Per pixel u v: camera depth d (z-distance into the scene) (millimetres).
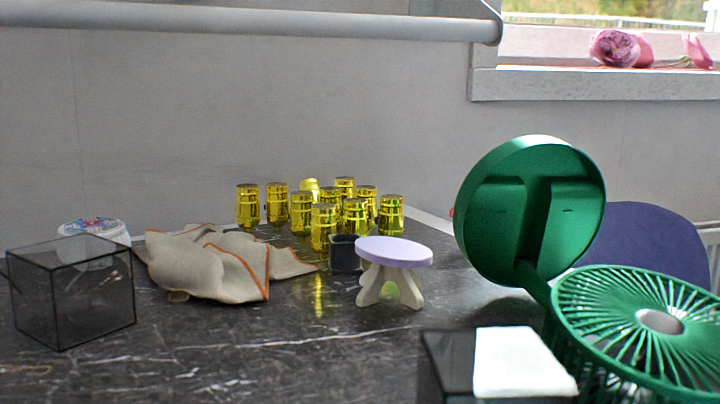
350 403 451
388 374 493
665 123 1248
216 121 942
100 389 461
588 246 661
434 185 1099
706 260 1122
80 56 857
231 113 947
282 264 733
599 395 420
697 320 468
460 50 1054
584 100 1144
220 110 940
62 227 715
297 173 1006
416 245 644
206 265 645
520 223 628
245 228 856
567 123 1166
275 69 954
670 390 390
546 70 1099
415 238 861
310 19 742
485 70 1057
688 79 1216
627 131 1220
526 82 1091
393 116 1040
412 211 1021
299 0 941
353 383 478
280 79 960
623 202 1098
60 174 885
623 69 1260
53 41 842
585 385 448
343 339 552
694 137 1284
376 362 512
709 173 1323
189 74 912
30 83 844
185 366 498
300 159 1002
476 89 1060
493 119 1108
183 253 672
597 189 642
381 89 1021
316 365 504
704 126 1286
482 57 1056
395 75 1024
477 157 1116
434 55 1039
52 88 855
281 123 977
